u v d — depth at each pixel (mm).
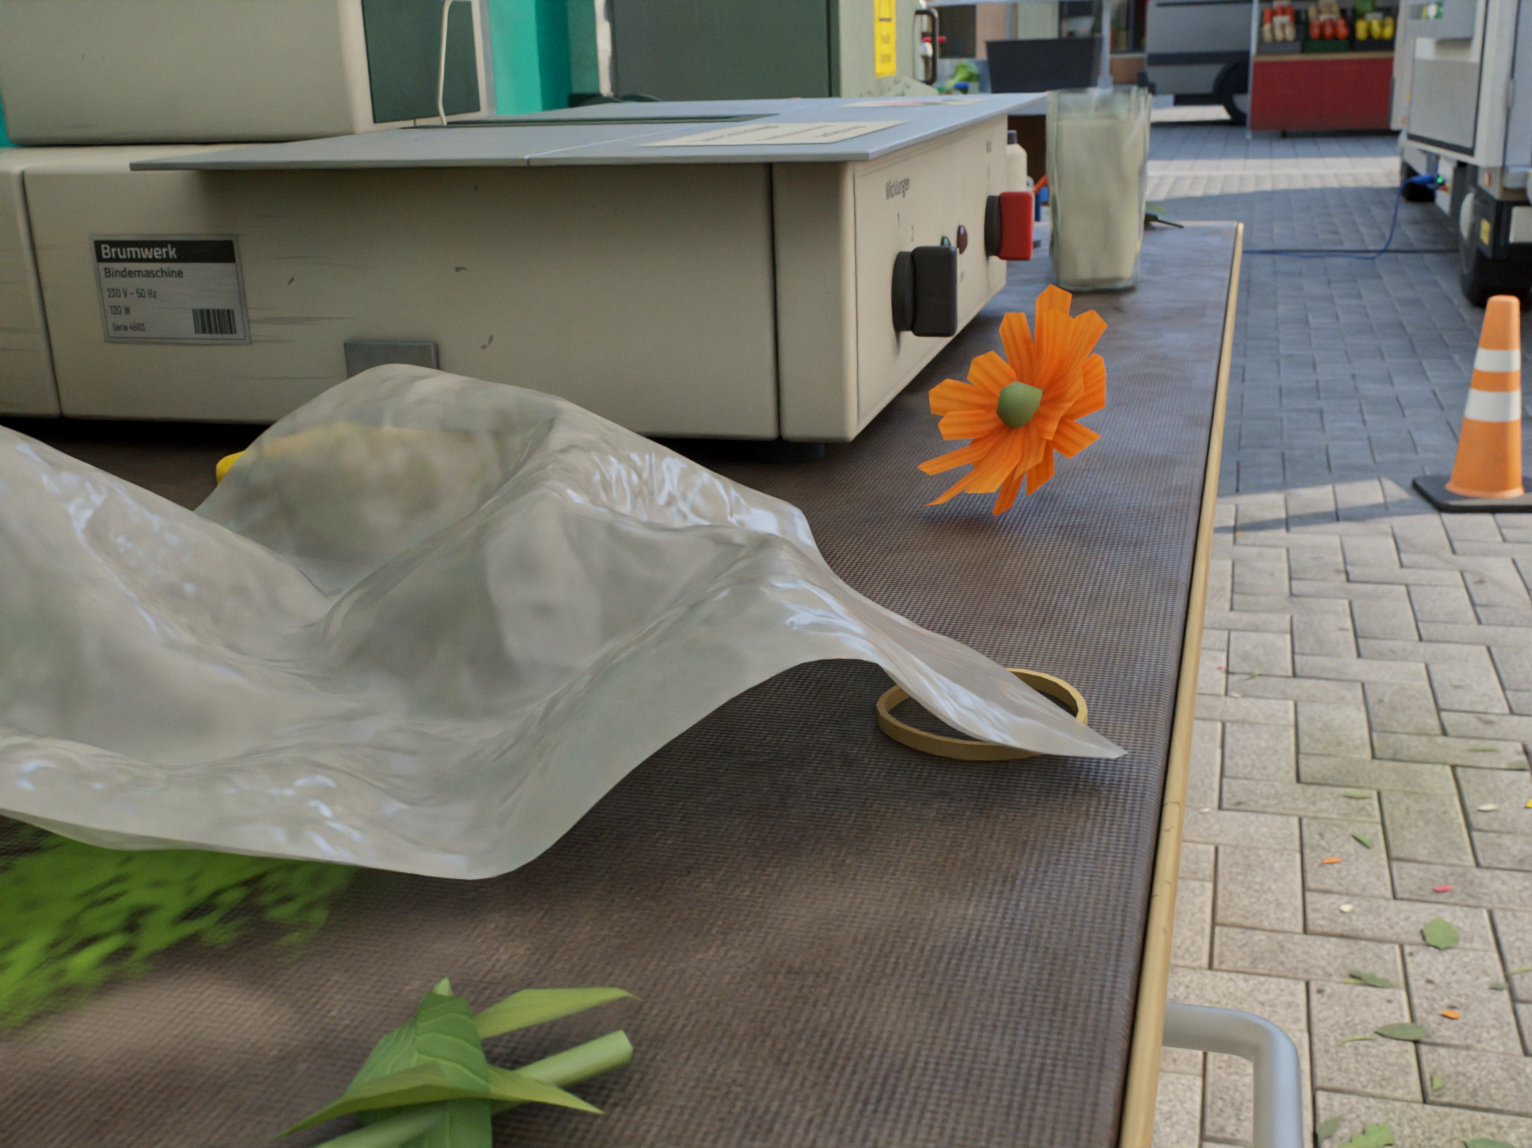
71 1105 273
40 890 344
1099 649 459
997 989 297
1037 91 7089
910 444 696
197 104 823
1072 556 541
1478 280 6067
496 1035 289
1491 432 3784
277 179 675
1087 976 301
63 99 841
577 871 345
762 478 650
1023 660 453
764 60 2480
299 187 673
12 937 327
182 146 822
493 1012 277
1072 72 7022
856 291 638
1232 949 2028
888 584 519
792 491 630
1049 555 543
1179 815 373
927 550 552
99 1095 276
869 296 658
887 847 351
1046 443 581
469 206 657
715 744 405
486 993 302
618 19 2518
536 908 331
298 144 726
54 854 360
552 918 327
